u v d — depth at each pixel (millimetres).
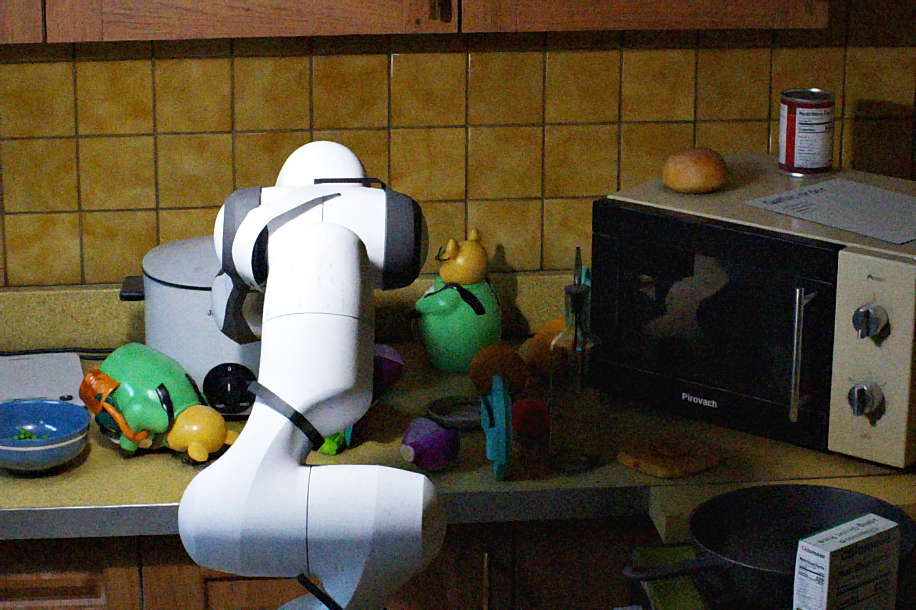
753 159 3302
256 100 3311
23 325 3346
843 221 2985
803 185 3165
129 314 3359
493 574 2929
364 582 2234
